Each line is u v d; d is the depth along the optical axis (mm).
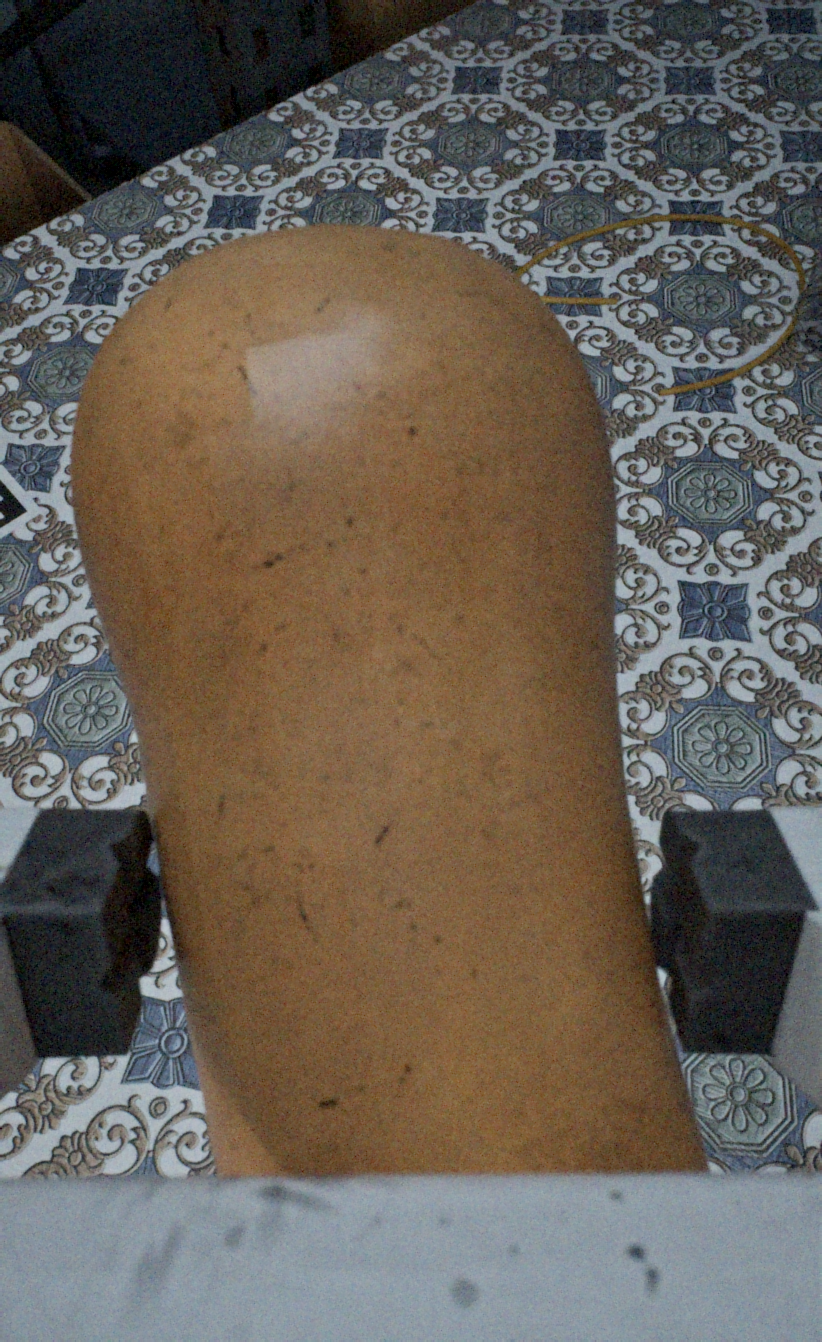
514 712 92
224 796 94
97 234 708
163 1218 55
